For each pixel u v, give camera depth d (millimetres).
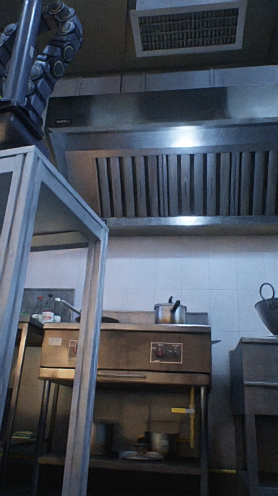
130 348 2187
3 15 3423
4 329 665
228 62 3738
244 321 2851
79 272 3164
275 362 1934
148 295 3018
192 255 3090
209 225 2961
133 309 2993
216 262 3042
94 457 2173
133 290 3048
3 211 1037
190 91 2503
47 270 3208
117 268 3133
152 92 2542
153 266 3099
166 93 2523
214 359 2782
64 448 2701
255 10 3265
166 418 2684
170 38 2194
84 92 3216
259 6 3233
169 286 3022
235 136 2790
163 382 2091
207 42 2231
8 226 739
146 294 3023
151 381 2100
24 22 1072
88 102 2582
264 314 2326
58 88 3269
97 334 1011
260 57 3672
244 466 2522
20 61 1024
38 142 1068
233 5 1995
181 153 2837
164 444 2374
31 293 2940
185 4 2052
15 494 2237
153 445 2380
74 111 2570
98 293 1033
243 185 2860
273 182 2826
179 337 2173
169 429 2657
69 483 878
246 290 2932
